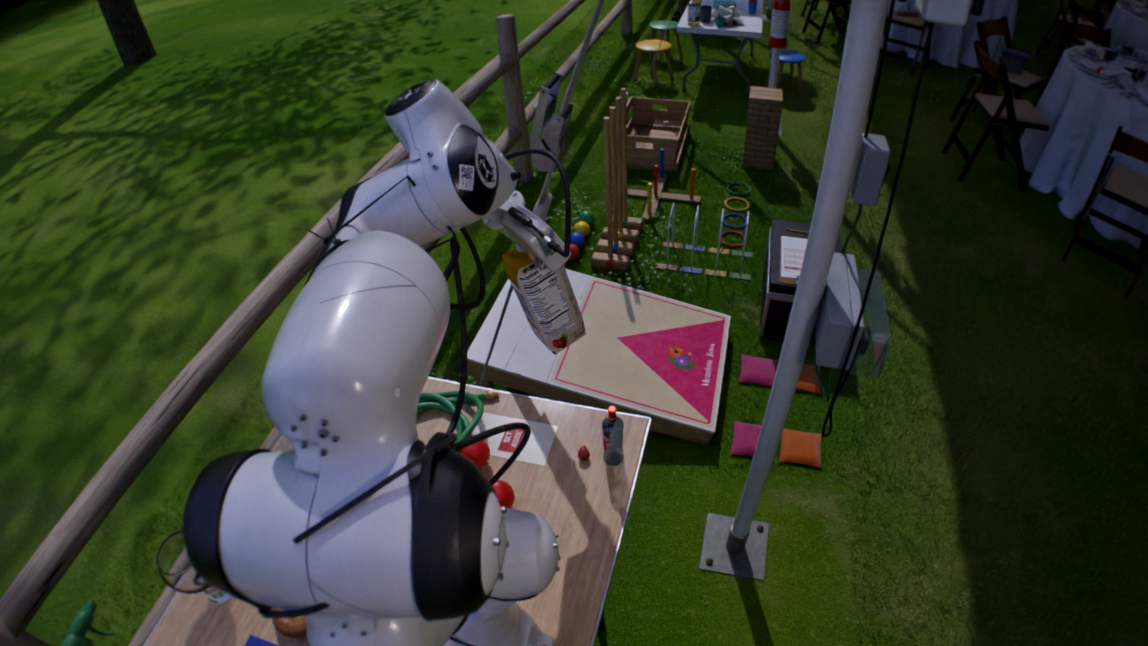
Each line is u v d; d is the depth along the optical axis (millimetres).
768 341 2418
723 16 4013
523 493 1100
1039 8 7176
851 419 2091
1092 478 1781
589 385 2063
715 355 2246
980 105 3206
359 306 364
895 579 1609
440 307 432
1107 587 1482
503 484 1047
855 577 1642
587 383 2068
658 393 2078
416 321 392
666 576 1701
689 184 3390
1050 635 1411
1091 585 1495
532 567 620
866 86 786
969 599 1538
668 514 1861
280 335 356
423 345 394
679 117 3863
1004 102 2960
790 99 4318
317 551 319
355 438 344
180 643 868
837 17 5559
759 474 1440
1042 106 3229
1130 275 2607
